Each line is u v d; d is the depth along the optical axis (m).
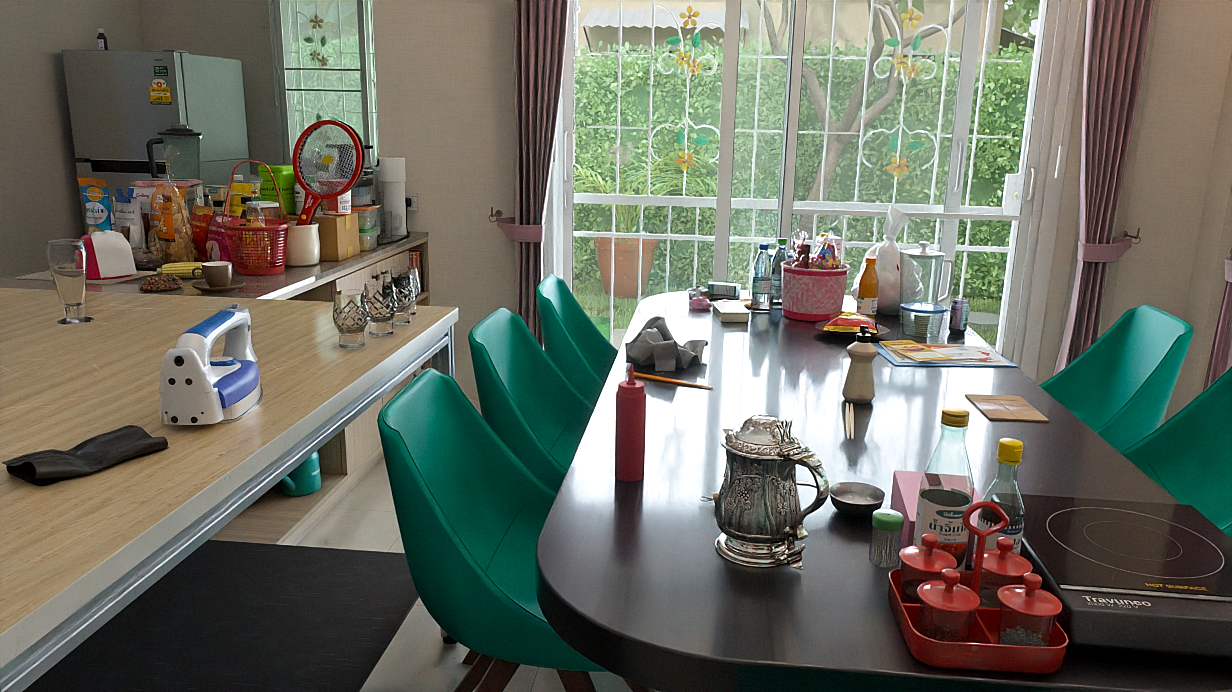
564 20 3.510
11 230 4.462
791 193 3.806
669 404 2.015
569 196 3.992
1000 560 1.154
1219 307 3.577
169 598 2.156
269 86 5.409
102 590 0.950
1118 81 3.372
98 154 4.700
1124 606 1.092
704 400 2.050
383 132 3.897
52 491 1.116
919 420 1.946
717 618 1.154
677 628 1.129
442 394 1.871
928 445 1.795
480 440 1.938
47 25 4.638
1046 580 1.166
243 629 2.035
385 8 3.769
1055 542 1.248
